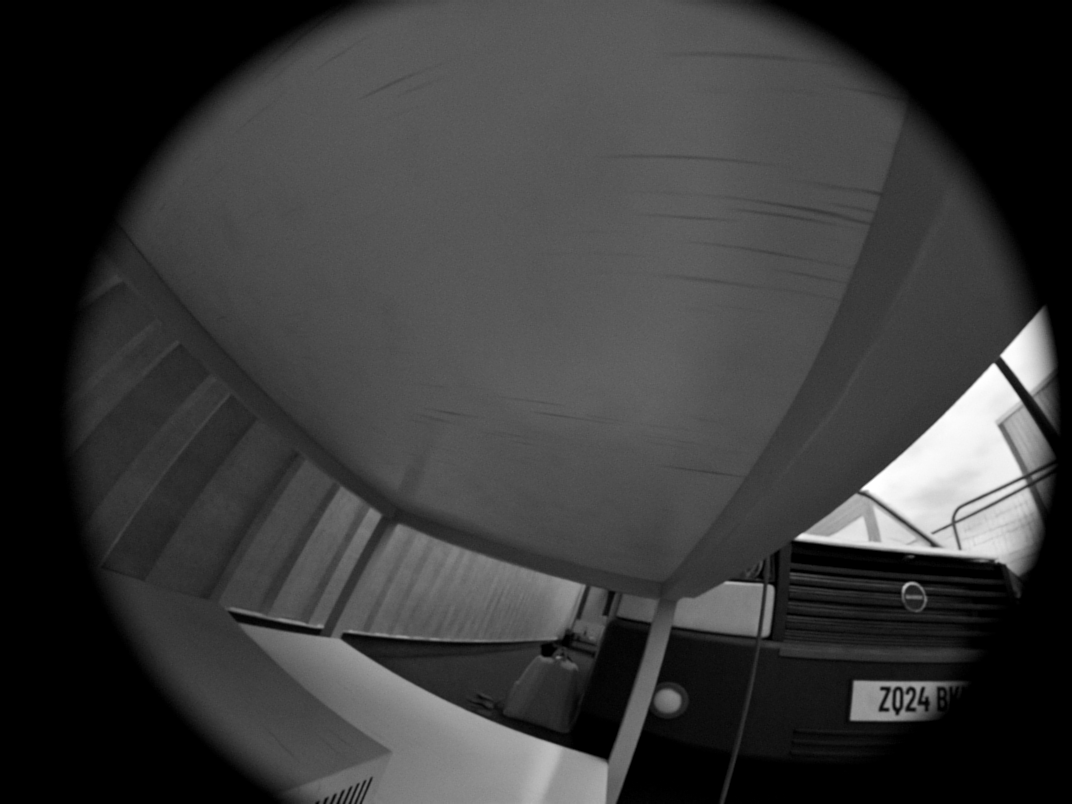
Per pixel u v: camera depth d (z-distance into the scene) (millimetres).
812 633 750
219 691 152
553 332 214
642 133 103
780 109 76
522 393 279
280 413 581
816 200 99
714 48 67
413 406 360
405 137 123
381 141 126
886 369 106
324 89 101
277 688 210
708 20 59
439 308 224
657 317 180
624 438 288
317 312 268
